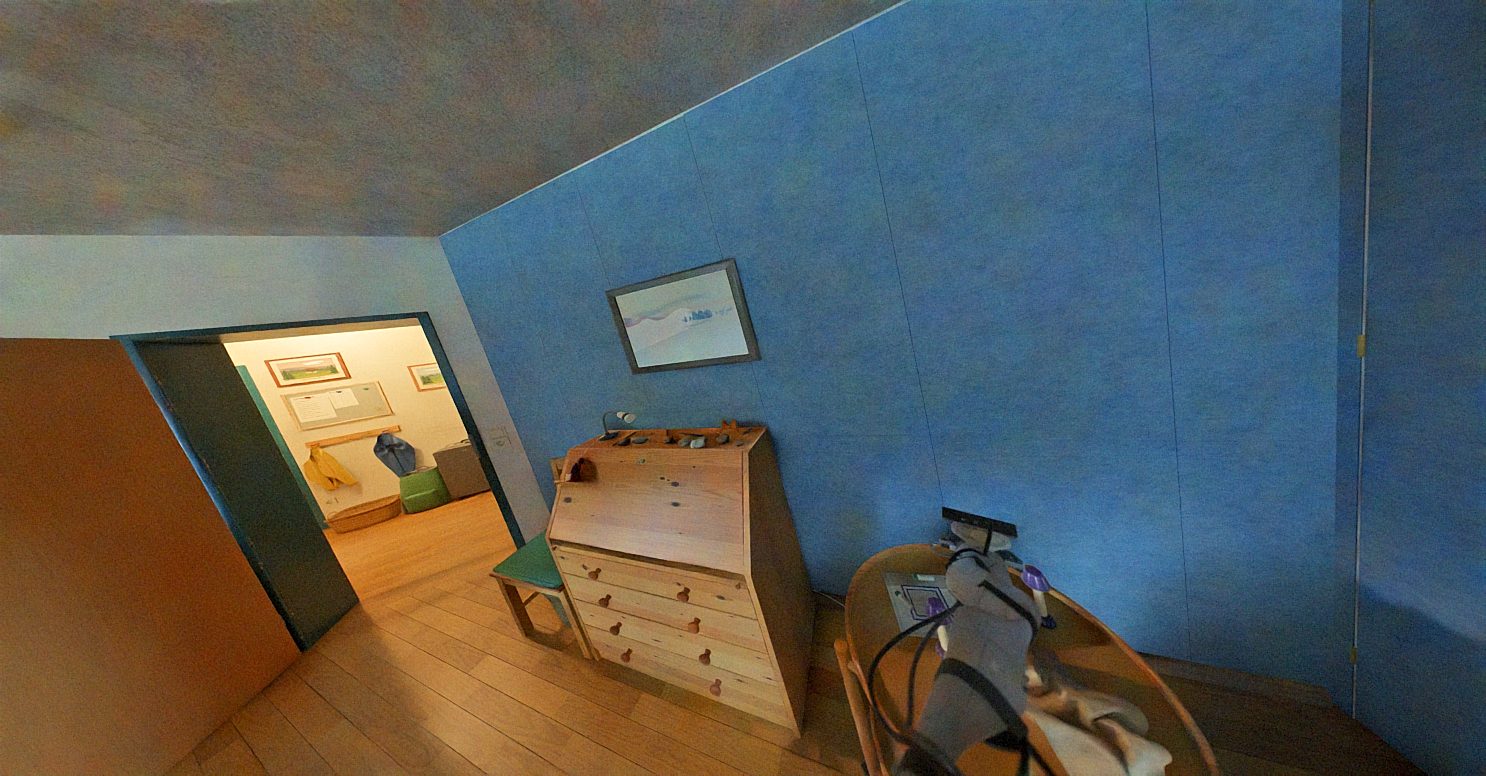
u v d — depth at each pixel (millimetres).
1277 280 591
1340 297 568
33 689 788
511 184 1150
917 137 736
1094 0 591
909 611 692
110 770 847
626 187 1049
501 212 1288
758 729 815
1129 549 778
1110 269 670
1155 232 634
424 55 650
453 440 2820
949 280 781
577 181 1115
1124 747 427
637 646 954
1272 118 550
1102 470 759
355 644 1290
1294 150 550
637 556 874
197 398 1222
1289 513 660
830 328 915
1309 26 515
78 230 1037
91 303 1075
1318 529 650
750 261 954
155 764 909
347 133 815
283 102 705
